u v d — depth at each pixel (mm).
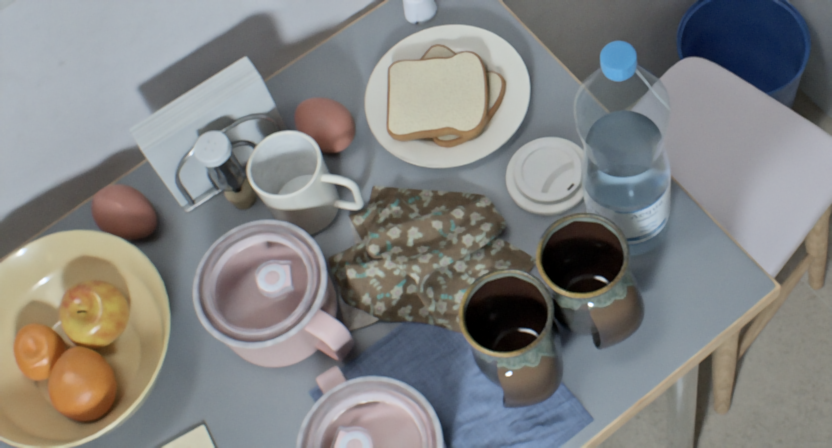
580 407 1192
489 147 1337
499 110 1370
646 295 1260
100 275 1233
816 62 2158
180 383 1201
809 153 1695
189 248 1286
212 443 1161
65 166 1286
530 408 1191
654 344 1230
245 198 1293
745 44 2167
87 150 1295
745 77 2245
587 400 1197
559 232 1176
